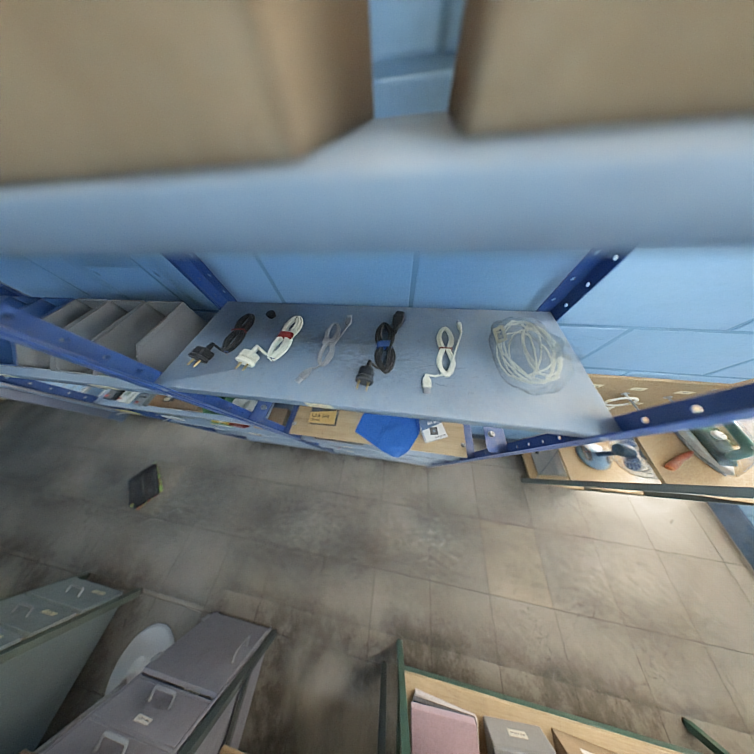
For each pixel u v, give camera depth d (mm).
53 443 1984
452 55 197
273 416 1055
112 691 992
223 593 1273
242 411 624
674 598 1128
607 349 533
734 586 1137
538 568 1235
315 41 84
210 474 1703
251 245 96
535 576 1217
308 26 78
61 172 93
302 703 1017
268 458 1745
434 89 215
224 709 794
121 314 538
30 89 71
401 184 68
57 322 507
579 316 450
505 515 1397
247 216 84
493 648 1073
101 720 692
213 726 795
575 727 821
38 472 1823
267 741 963
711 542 1247
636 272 351
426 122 150
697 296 374
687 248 73
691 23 56
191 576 1331
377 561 1307
